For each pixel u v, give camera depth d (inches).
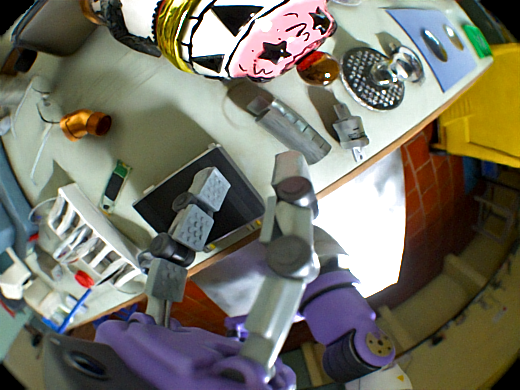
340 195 10.92
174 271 2.65
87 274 8.32
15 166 4.96
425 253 56.58
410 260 56.33
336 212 11.35
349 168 7.14
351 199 11.10
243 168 6.82
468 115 20.10
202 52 2.53
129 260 6.75
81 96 4.75
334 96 5.97
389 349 4.39
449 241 57.30
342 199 11.04
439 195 45.90
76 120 4.21
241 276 12.74
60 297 9.67
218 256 8.24
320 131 6.49
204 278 12.60
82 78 4.37
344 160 7.00
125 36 2.24
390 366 3.66
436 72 5.11
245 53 2.66
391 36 4.56
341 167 7.10
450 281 58.40
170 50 2.44
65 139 5.36
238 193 5.52
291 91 5.84
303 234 2.08
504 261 31.86
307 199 2.27
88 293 8.41
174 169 6.59
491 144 16.82
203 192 3.33
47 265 6.81
